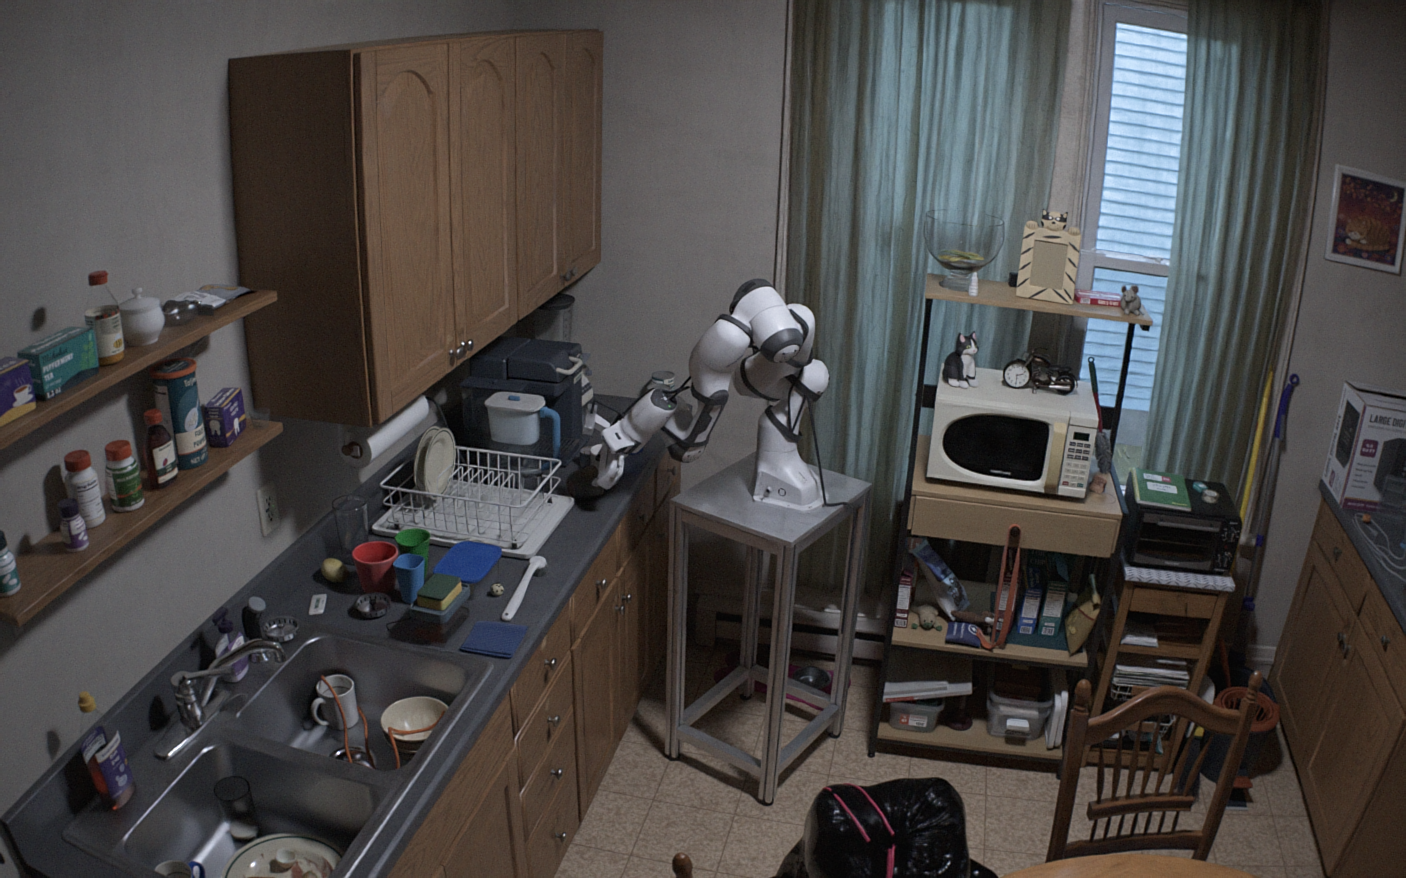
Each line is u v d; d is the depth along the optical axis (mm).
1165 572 2906
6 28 1247
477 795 2030
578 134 3036
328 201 1932
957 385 2905
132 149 1642
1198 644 3016
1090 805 2083
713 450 3616
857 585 3151
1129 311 2775
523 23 3196
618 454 2732
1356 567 2774
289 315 2049
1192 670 3200
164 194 1759
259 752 1822
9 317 1405
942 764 3245
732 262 3351
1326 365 3001
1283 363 3013
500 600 2378
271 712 2034
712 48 3102
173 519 1916
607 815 3001
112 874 1464
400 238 2085
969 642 3049
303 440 2377
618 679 3049
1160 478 3010
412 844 1736
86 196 1546
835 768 3229
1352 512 2901
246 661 2039
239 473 2133
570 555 2583
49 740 1554
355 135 1879
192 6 1712
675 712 3157
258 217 1981
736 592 3791
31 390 1325
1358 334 2933
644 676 3384
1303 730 2988
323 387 2094
